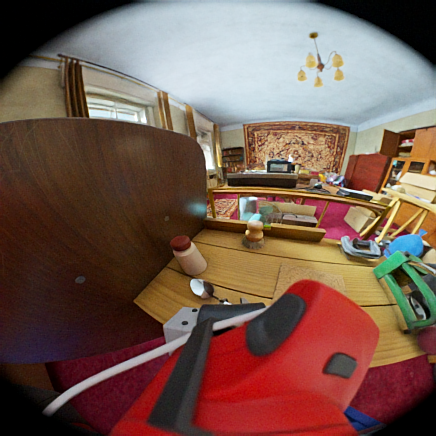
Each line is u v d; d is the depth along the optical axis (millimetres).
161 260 231
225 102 1488
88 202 73
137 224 148
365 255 161
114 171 87
